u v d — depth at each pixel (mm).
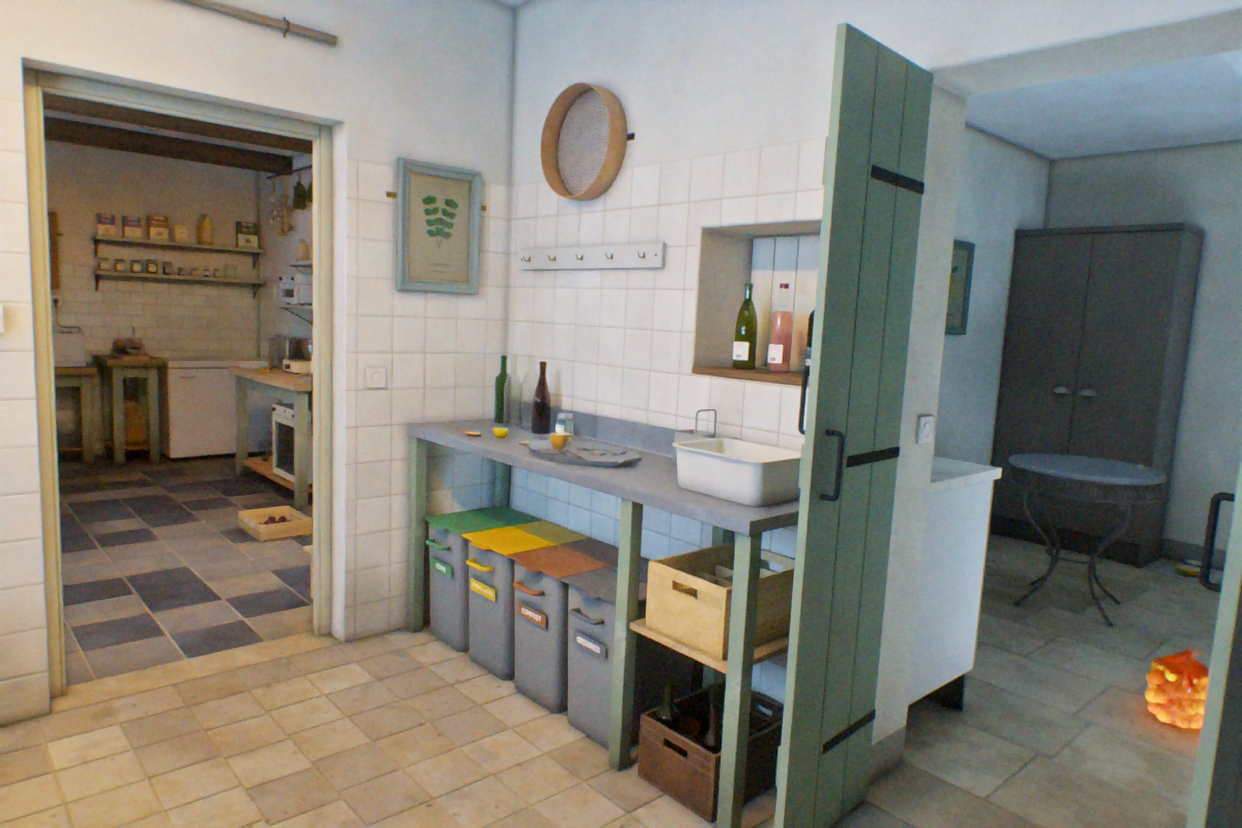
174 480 6076
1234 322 4888
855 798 2329
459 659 3216
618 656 2448
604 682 2585
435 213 3342
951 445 5138
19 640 2574
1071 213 5532
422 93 3252
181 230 6968
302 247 6394
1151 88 3920
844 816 2313
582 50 3174
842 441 1918
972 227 4957
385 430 3328
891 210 2050
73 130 5774
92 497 5465
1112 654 3585
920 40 2145
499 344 3648
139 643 3226
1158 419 4832
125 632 3322
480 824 2195
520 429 3392
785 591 2344
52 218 6443
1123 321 4927
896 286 2122
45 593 2711
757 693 2672
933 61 2121
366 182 3143
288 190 6903
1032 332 5324
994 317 5323
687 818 2264
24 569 2560
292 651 3218
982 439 5435
